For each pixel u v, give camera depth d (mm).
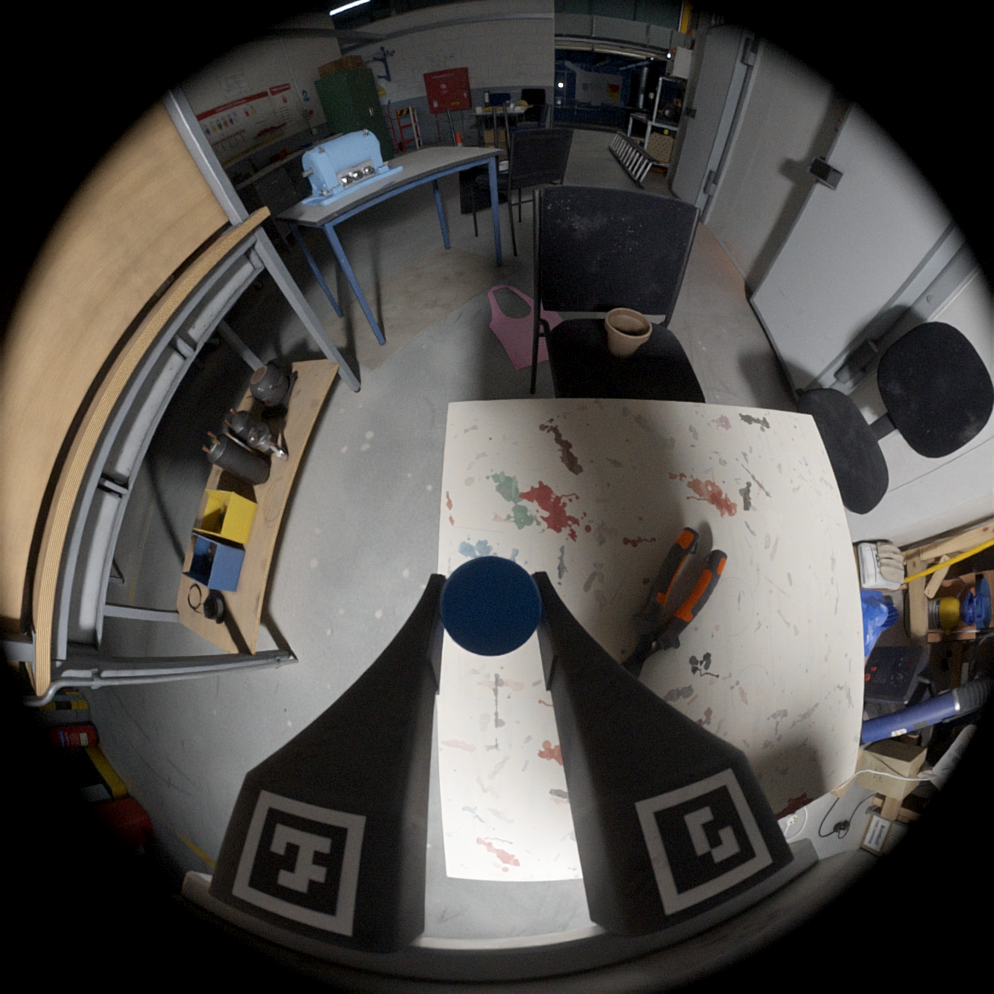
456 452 368
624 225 564
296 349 1495
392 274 1676
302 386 1093
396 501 1125
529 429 374
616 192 494
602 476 349
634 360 713
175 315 400
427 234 1886
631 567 311
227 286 557
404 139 3741
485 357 1345
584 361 715
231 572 790
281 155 1598
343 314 1558
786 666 251
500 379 1294
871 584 704
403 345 1404
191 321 484
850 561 283
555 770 241
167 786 606
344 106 1796
